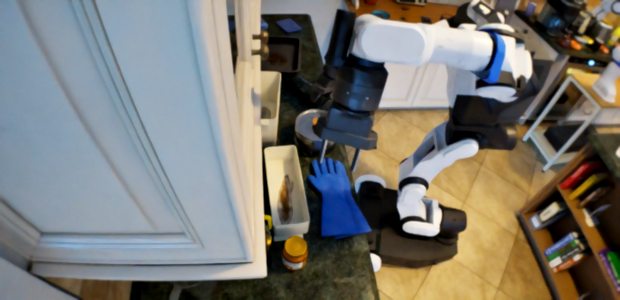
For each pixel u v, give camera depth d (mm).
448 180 2205
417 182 1350
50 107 168
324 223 913
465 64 489
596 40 1981
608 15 2362
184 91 180
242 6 477
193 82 175
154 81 169
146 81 167
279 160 1072
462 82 878
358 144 567
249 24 568
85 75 164
